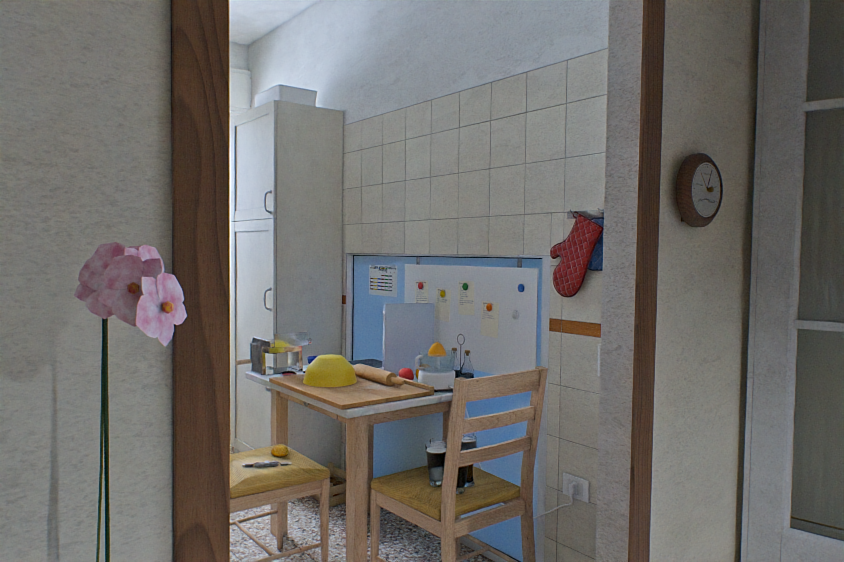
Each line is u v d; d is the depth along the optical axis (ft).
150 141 2.510
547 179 8.023
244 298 12.219
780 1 5.244
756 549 5.468
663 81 4.650
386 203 10.812
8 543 2.275
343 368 8.493
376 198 11.047
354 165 11.590
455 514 6.963
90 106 2.375
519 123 8.381
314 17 12.699
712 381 5.268
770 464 5.381
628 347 4.778
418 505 7.120
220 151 2.641
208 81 2.599
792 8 5.190
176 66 2.520
